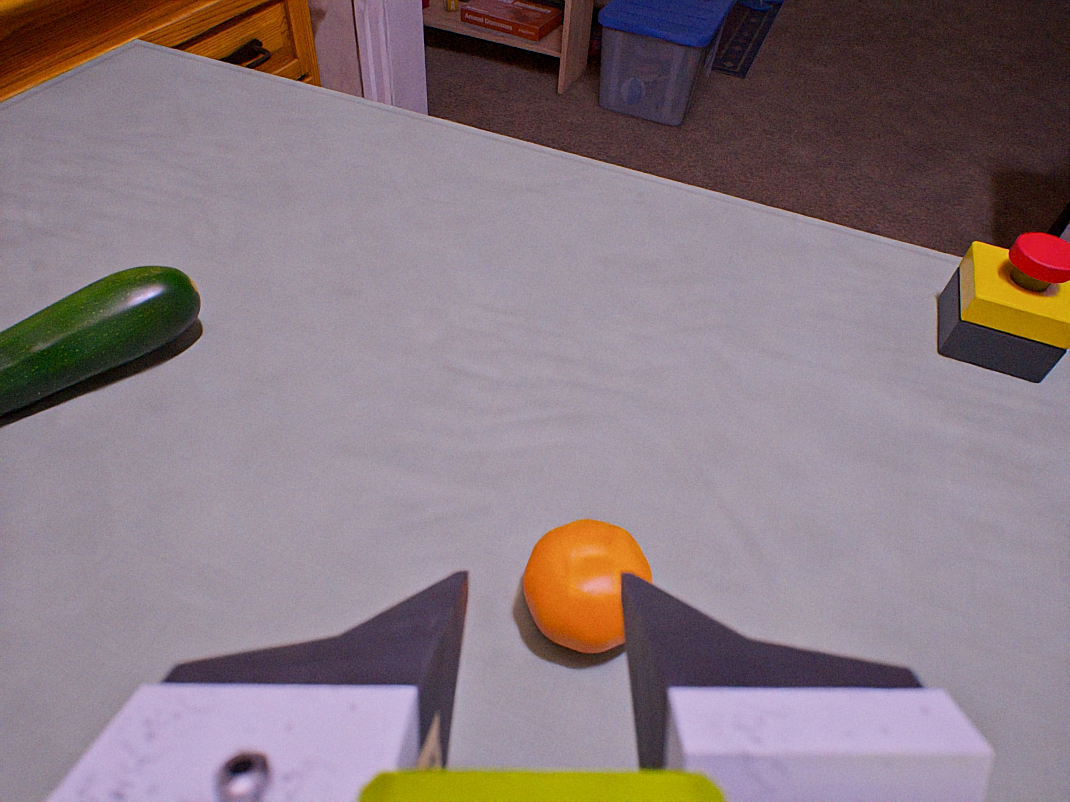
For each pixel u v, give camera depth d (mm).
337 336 464
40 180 559
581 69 2554
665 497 396
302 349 453
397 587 348
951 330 480
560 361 463
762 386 460
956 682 335
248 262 508
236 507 372
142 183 566
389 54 1294
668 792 64
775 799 87
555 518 381
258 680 100
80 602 331
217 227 534
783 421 441
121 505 368
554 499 390
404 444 408
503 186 600
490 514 380
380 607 340
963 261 504
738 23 3021
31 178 560
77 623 325
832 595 362
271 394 426
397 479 391
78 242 510
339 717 90
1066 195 2232
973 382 477
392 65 1309
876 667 104
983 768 85
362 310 482
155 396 419
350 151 621
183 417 410
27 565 342
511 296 503
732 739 87
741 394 454
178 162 590
